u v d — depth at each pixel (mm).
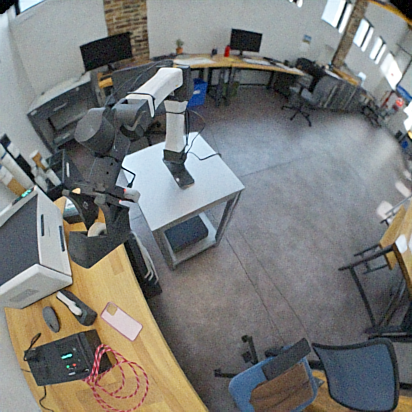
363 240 1622
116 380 454
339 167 2053
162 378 478
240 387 696
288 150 2021
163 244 837
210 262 1417
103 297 564
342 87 2207
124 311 551
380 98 3521
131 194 382
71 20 570
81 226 655
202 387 1046
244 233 1530
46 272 412
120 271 605
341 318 1283
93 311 521
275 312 1297
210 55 1726
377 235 1678
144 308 566
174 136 556
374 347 372
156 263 1382
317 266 1463
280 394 649
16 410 199
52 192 961
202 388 1043
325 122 2585
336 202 1779
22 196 452
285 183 1788
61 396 376
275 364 582
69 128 1622
